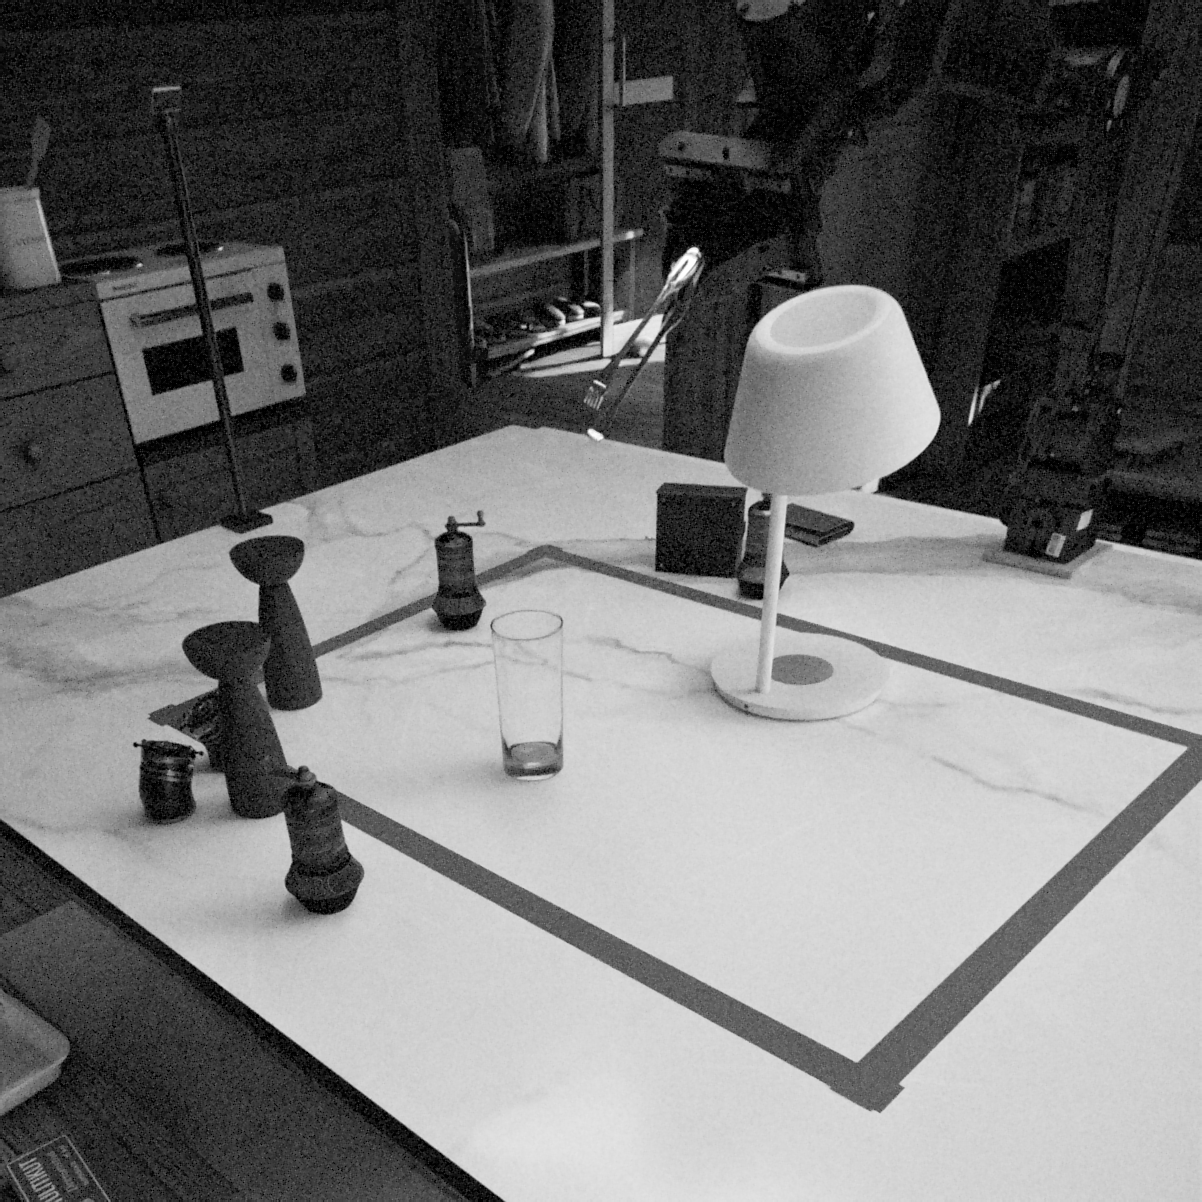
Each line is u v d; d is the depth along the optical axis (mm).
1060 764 1087
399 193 3488
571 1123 773
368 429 3765
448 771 1147
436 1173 784
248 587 1565
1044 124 1005
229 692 1028
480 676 1309
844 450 1008
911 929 910
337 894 948
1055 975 858
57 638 1469
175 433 2751
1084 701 1177
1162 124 2193
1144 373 2433
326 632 1431
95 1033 1609
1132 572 1423
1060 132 1028
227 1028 1600
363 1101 814
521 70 5036
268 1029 880
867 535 1574
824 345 975
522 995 877
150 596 1561
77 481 2547
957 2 776
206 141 3018
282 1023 869
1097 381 2153
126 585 1599
